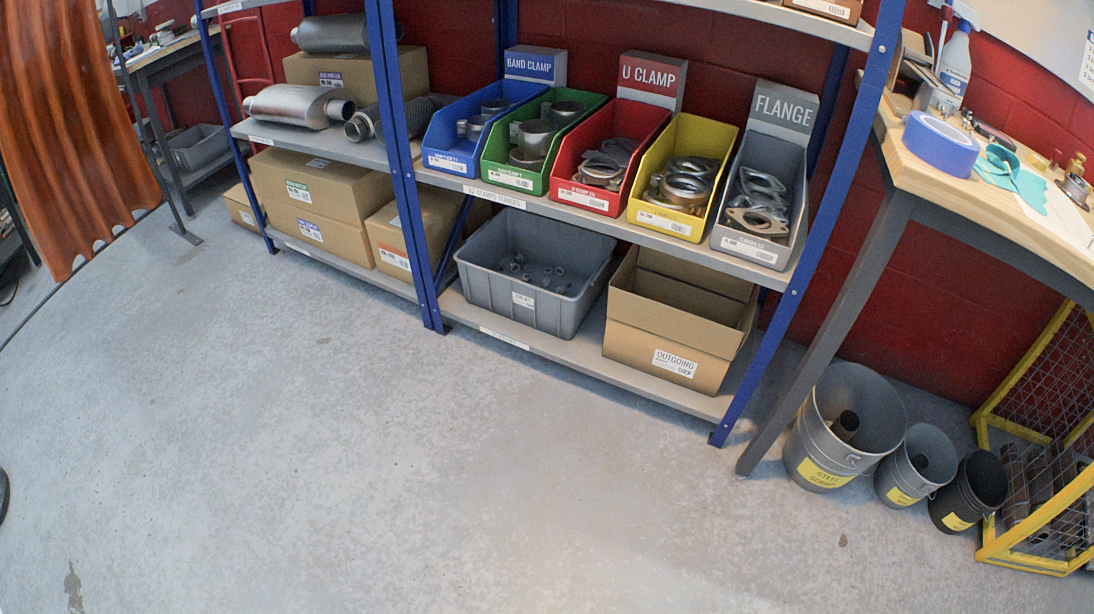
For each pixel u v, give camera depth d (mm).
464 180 1019
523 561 953
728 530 1001
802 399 843
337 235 1455
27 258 1769
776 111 957
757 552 953
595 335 1303
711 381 1115
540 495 1077
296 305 1529
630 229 890
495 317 1346
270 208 1584
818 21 505
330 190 1335
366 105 1385
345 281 1627
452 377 1332
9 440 894
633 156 871
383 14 805
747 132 1006
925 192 468
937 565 845
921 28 725
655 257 1246
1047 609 599
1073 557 640
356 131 1192
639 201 860
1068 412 952
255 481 1037
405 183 1092
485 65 1344
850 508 1012
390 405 1251
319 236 1517
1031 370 996
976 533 882
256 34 1681
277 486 1036
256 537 924
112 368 1247
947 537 897
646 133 1134
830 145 1025
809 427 980
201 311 1489
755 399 1286
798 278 770
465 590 896
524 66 1182
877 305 1215
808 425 986
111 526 834
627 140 1101
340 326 1463
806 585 877
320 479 1067
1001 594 715
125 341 1349
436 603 868
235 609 776
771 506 1040
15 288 1526
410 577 908
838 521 990
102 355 1285
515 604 878
